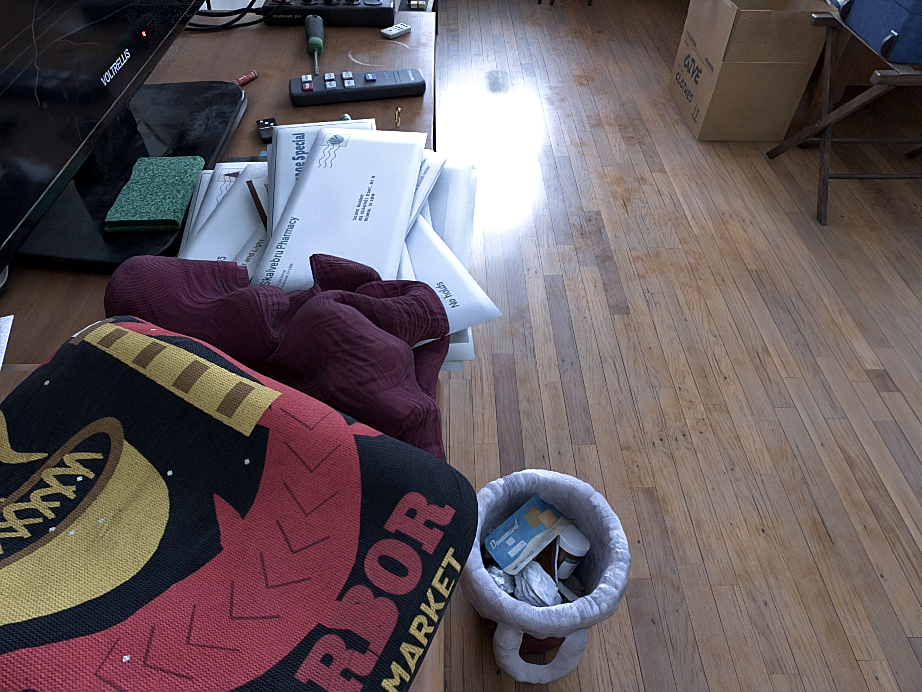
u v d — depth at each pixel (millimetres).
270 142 743
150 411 289
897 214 2067
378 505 274
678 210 2066
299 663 233
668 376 1568
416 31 987
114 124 671
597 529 1032
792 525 1294
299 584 255
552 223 2006
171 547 259
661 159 2287
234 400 290
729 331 1681
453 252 505
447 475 289
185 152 692
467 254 600
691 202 2099
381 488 277
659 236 1967
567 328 1680
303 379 368
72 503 269
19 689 202
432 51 934
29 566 241
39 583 235
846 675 1098
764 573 1223
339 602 250
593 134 2407
